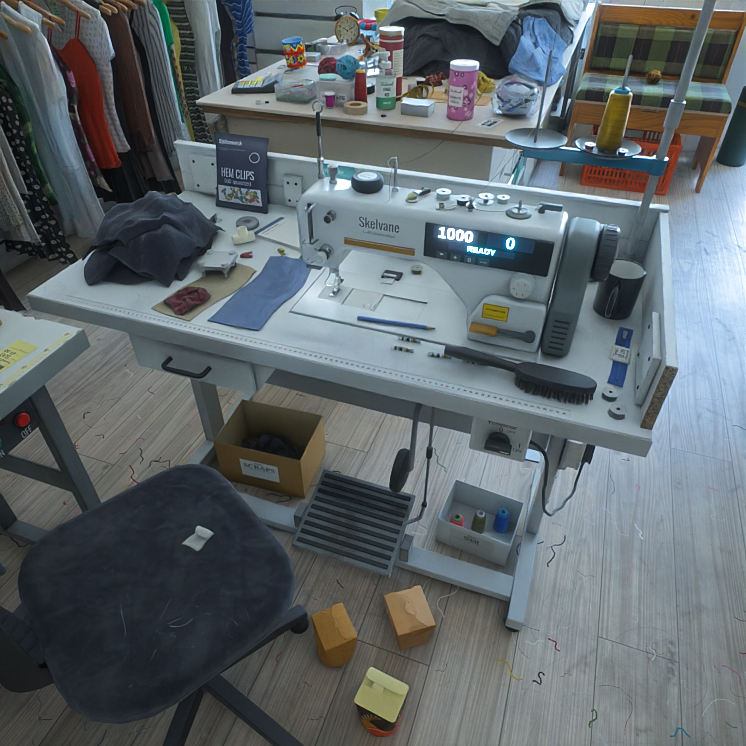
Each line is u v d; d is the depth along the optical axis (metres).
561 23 2.617
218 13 3.176
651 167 1.130
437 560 1.511
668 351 0.843
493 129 1.778
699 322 2.438
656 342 0.888
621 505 1.715
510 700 1.303
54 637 0.890
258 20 3.912
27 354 1.000
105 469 1.819
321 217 1.025
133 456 1.861
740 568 1.557
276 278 1.233
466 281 1.004
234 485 1.771
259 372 1.139
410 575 1.540
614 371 0.996
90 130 2.634
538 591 1.505
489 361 0.960
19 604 1.476
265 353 1.048
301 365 1.035
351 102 1.916
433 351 1.042
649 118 3.326
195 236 1.265
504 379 0.982
